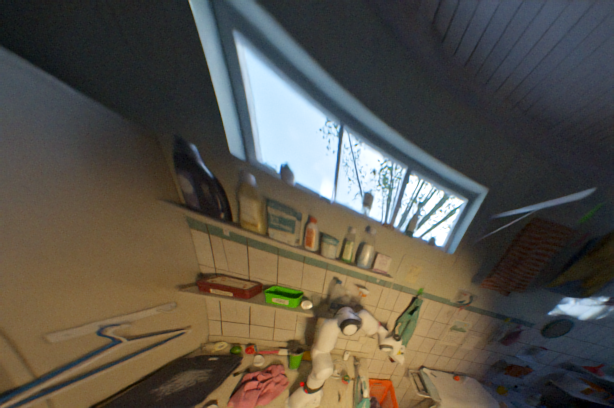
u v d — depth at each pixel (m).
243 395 0.843
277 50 0.748
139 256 0.740
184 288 0.902
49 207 0.596
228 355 1.037
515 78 0.734
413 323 1.231
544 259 1.016
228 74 0.758
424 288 1.211
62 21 0.670
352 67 0.716
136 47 0.680
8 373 0.639
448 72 0.751
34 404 0.656
